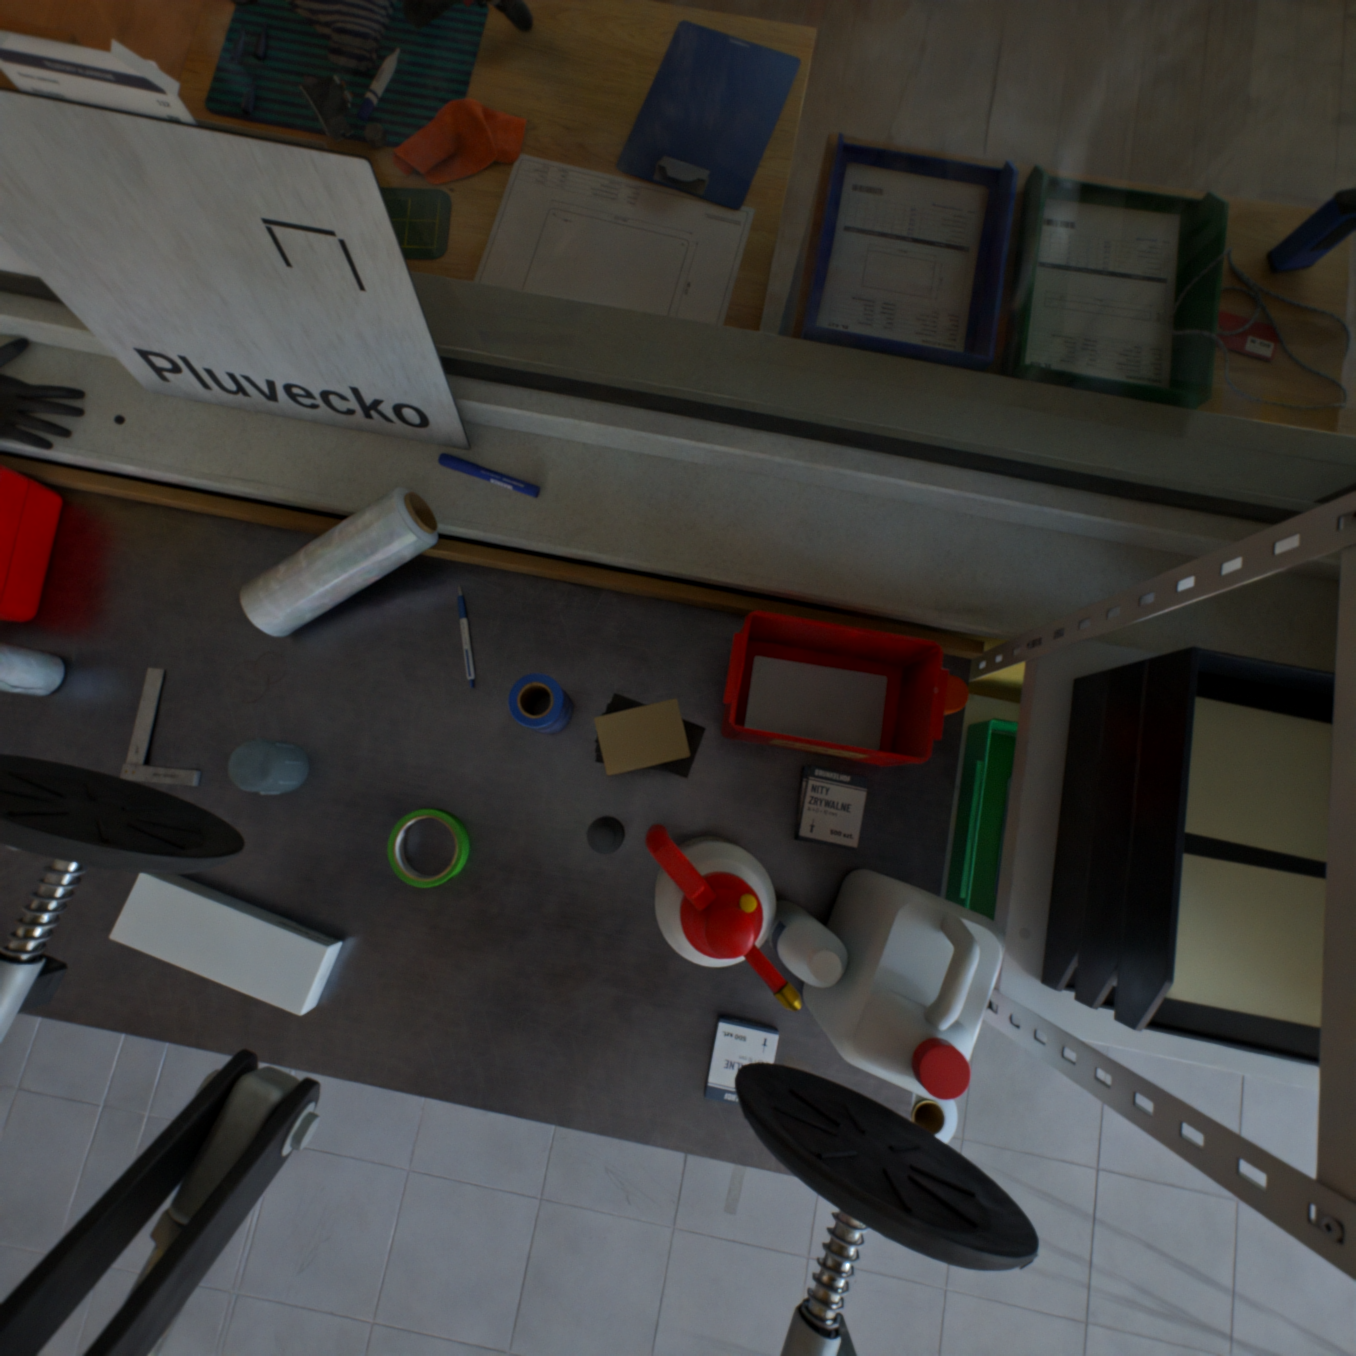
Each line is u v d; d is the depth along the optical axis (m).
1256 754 0.711
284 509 1.001
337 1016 0.928
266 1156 0.340
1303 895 0.689
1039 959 0.808
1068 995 0.802
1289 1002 0.674
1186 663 0.670
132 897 0.914
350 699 0.994
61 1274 0.281
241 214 0.680
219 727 0.988
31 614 1.003
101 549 1.029
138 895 0.914
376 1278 1.635
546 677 0.894
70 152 0.655
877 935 0.757
